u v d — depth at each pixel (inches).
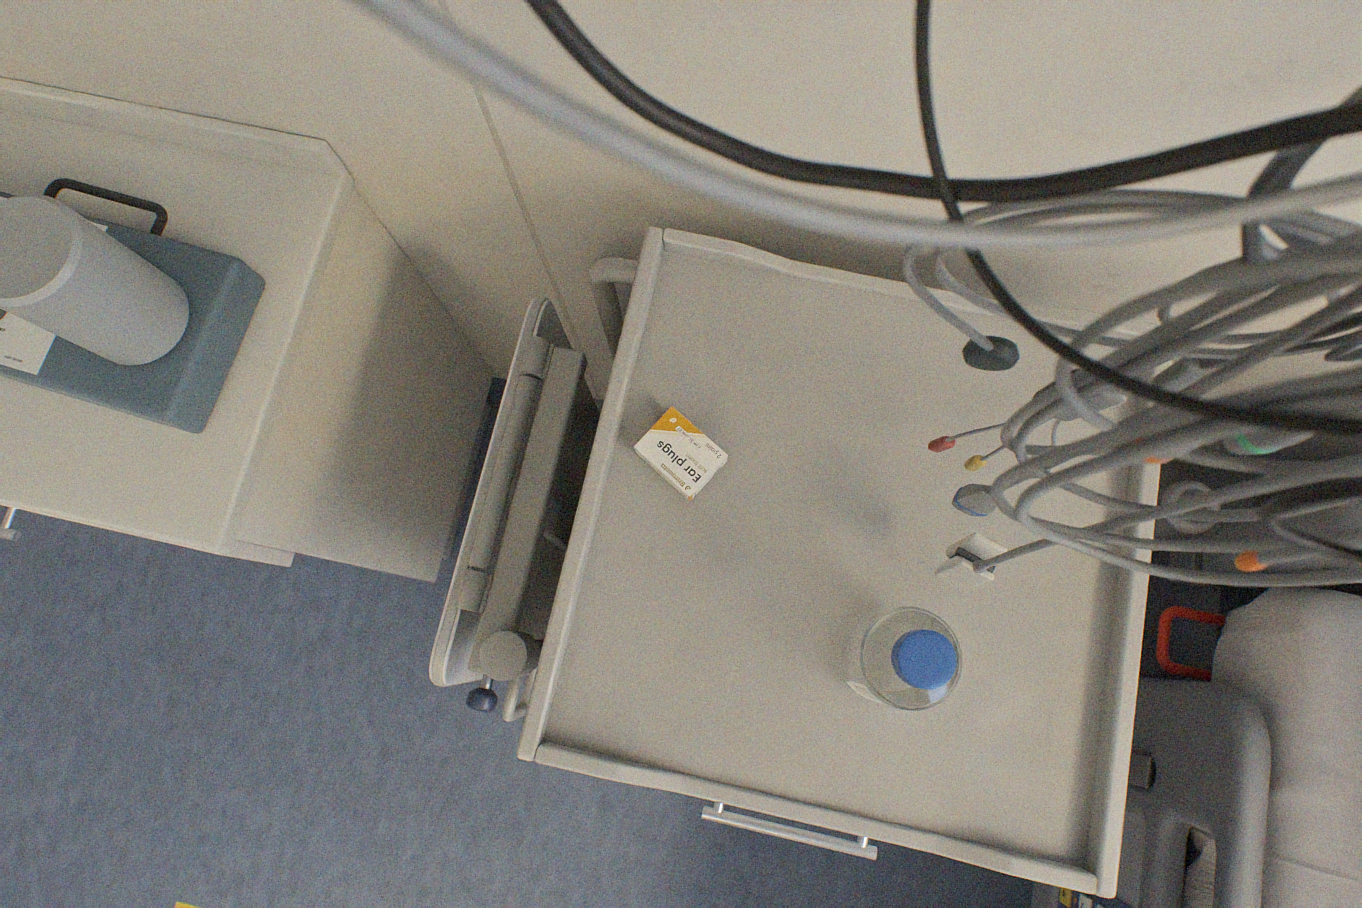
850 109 24.56
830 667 25.56
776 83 24.16
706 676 25.55
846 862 60.16
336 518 41.98
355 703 62.90
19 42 31.25
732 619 25.90
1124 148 23.60
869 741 25.09
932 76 22.51
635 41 23.75
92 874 60.59
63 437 32.85
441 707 62.77
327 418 38.92
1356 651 33.10
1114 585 25.98
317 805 61.41
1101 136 23.33
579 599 26.08
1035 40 20.53
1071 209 10.62
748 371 27.59
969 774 24.86
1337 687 32.94
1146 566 14.56
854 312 27.98
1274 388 7.66
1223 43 19.40
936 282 33.73
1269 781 33.94
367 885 60.22
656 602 26.03
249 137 33.43
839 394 27.39
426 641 63.81
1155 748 38.68
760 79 24.15
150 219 34.79
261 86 30.51
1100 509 26.48
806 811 24.47
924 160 26.15
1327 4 17.84
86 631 64.27
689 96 25.62
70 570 65.28
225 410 33.00
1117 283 30.74
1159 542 14.48
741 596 26.04
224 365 32.56
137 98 33.46
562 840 60.70
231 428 32.84
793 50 22.71
